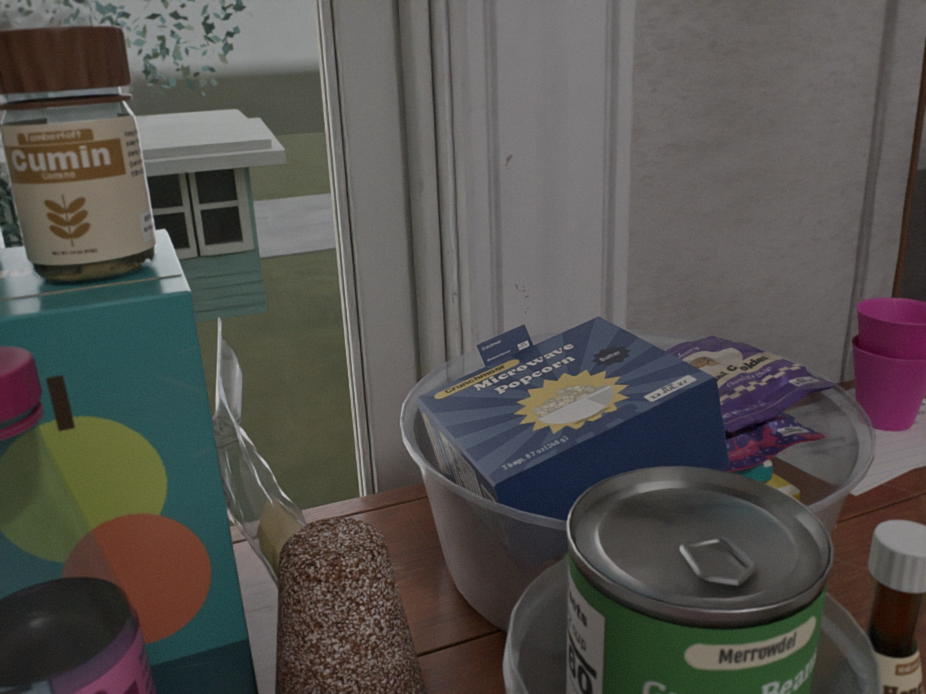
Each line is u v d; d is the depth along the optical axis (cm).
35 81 25.7
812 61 61.1
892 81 64.8
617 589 21.5
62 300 26.9
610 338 42.5
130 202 28.4
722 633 20.6
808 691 23.4
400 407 62.3
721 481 26.9
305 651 27.5
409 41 51.6
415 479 64.8
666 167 59.1
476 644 37.8
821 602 22.0
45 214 27.2
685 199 60.6
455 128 51.6
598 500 26.4
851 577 41.2
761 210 63.7
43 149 26.4
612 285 58.0
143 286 28.1
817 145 63.9
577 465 35.0
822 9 60.0
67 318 26.1
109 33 26.8
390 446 63.0
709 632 20.7
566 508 35.5
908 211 63.2
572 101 52.6
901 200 69.4
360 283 58.0
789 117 62.0
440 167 53.9
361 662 27.7
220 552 30.8
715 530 24.5
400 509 49.2
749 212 63.3
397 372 61.2
